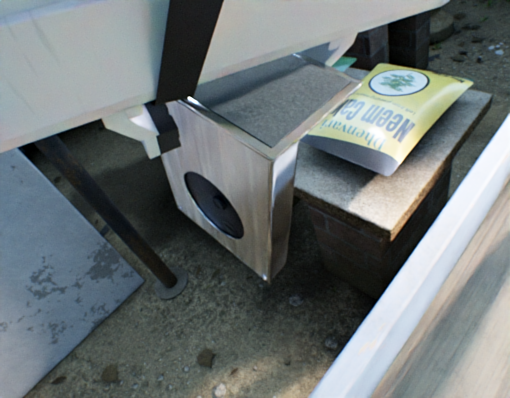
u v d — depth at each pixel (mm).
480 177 304
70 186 2036
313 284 1210
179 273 1385
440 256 270
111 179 1964
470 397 265
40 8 74
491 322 295
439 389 274
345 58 1077
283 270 1278
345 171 847
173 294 1327
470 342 289
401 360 295
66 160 910
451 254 299
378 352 243
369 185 798
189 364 1140
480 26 1980
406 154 762
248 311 1208
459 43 1921
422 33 1682
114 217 1067
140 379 1151
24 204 995
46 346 1205
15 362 1146
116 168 2026
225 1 93
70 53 84
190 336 1205
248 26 104
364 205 765
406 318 266
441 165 789
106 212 1044
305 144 953
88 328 1300
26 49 78
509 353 276
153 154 152
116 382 1167
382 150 763
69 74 88
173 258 1459
